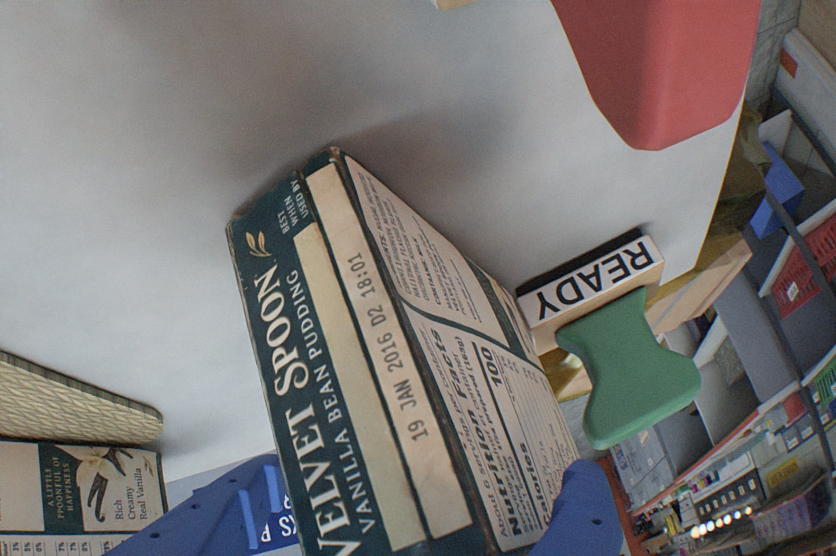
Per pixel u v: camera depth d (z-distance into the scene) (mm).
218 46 103
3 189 119
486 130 132
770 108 1547
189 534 88
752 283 1597
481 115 128
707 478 2200
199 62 105
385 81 116
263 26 102
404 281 114
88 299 154
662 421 2784
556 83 123
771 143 1499
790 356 1402
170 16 97
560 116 132
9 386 176
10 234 130
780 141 1501
